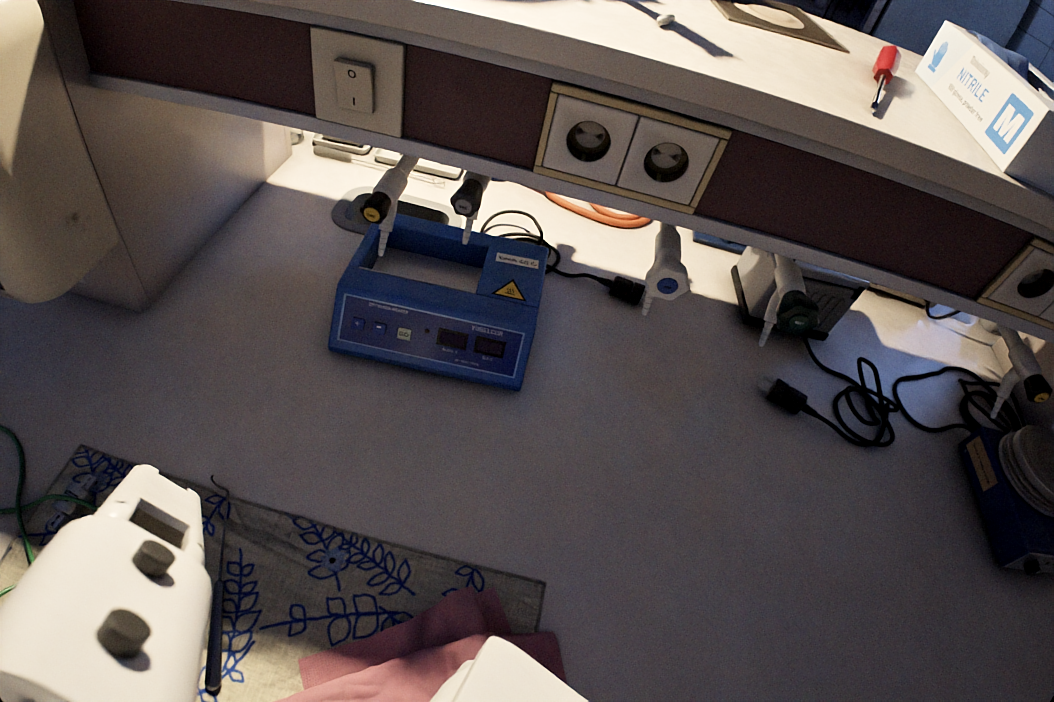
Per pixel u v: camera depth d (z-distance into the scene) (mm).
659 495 674
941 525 714
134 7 452
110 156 576
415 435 668
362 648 501
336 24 441
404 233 796
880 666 570
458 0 420
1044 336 524
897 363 929
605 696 513
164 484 90
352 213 956
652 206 513
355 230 893
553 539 612
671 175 497
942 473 779
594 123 480
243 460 605
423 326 702
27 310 675
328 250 856
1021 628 621
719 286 976
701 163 471
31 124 439
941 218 464
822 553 657
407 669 487
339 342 708
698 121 446
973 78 473
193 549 65
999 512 697
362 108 486
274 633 495
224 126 777
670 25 478
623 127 461
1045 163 401
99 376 636
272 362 700
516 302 727
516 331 703
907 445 804
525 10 430
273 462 611
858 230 492
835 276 809
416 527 593
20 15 382
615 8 481
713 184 489
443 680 480
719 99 418
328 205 929
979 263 487
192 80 502
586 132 488
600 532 628
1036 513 673
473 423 694
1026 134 394
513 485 648
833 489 725
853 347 934
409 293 701
